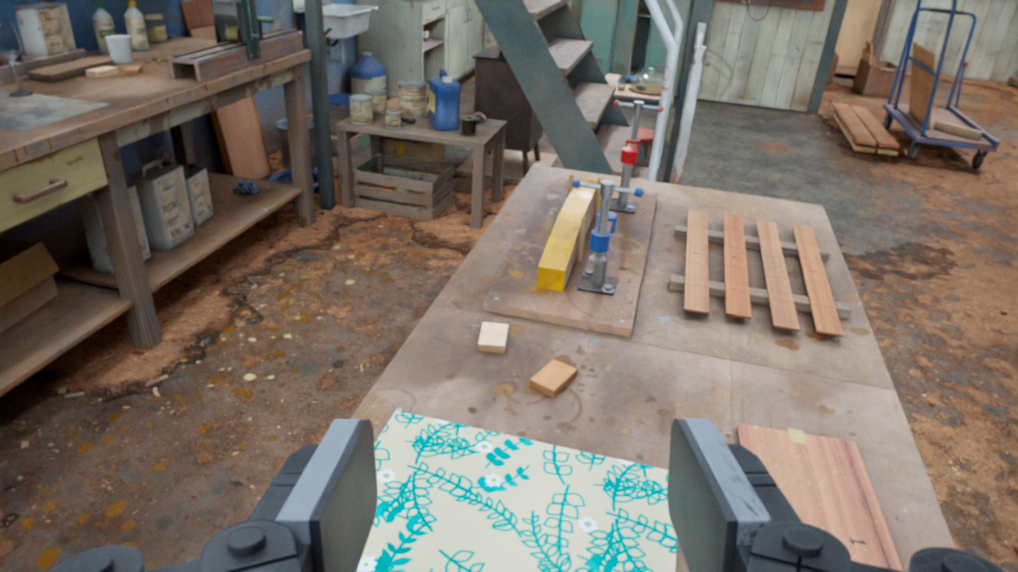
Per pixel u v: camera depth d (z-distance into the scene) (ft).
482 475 2.889
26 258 7.033
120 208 7.070
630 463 2.999
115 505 5.931
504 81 12.984
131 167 10.530
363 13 14.728
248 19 8.577
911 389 8.092
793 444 3.123
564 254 4.269
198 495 6.091
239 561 0.292
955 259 11.453
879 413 3.413
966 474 6.843
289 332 8.459
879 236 12.138
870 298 10.057
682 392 3.484
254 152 12.723
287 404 7.260
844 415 3.385
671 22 18.516
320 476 0.366
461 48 19.511
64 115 6.551
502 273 4.382
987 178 15.511
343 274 9.838
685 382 3.561
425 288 9.608
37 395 7.148
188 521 5.831
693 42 11.498
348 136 11.283
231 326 8.504
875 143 16.014
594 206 5.282
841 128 17.845
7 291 6.774
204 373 7.646
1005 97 23.980
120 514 5.849
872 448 3.178
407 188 11.511
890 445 3.202
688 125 9.558
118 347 7.883
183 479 6.247
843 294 4.511
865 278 10.630
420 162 12.352
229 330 8.424
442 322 3.945
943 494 6.581
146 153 10.788
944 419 7.616
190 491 6.126
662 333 3.969
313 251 10.425
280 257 10.196
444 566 2.478
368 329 8.615
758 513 0.327
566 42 11.529
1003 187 15.008
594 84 12.009
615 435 3.168
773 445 3.110
